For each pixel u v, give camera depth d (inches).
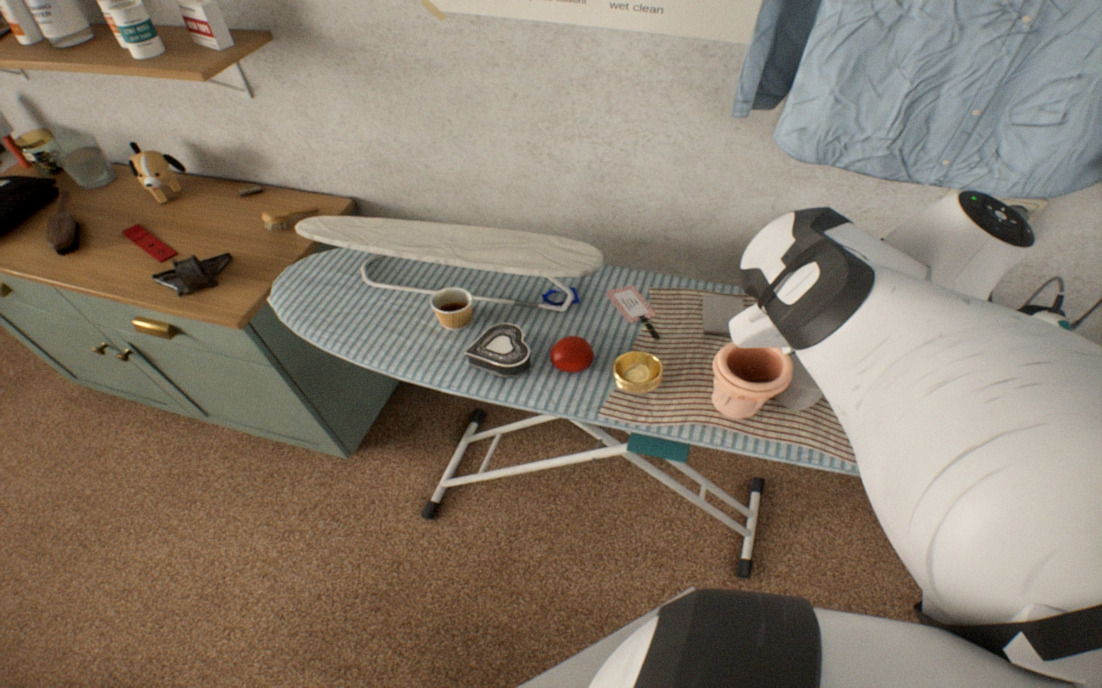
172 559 59.01
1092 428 5.80
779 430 34.48
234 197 52.95
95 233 49.40
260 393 54.99
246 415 61.72
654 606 57.38
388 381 69.07
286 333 48.70
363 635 54.74
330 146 48.96
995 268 17.41
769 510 64.59
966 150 32.28
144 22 36.38
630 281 42.97
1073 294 43.07
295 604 56.53
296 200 52.66
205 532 61.34
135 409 71.96
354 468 67.41
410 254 39.02
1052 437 5.90
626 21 34.73
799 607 6.29
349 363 59.65
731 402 33.37
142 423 70.58
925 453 7.02
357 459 68.22
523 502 64.98
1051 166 31.19
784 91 34.74
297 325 39.71
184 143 52.82
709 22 33.65
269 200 52.65
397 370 37.25
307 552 60.38
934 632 6.15
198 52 38.32
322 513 63.50
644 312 40.60
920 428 7.43
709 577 59.45
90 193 53.47
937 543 6.26
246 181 55.24
